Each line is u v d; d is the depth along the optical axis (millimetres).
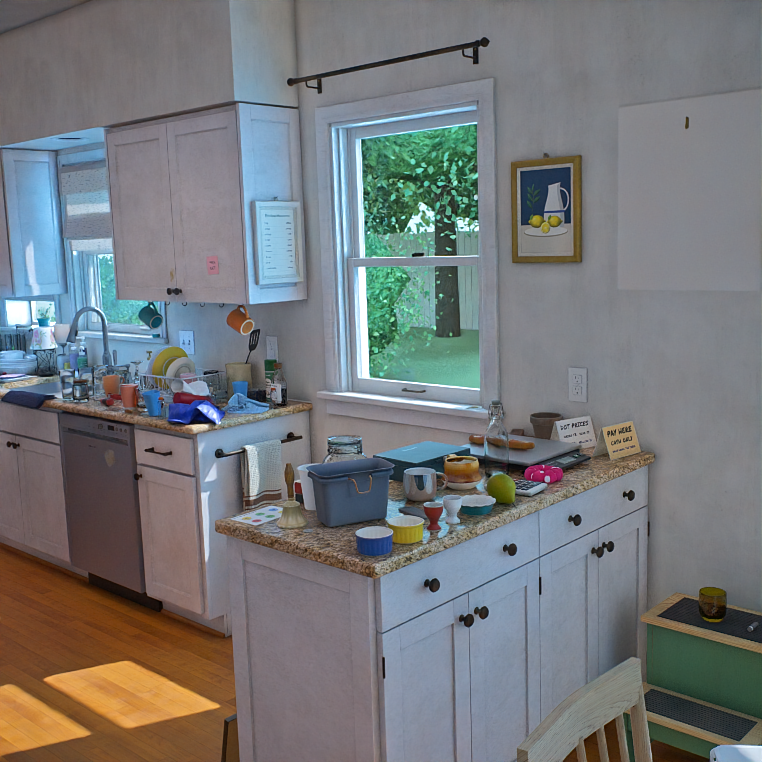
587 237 3119
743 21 2692
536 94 3178
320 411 4113
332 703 2275
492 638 2491
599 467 2877
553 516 2658
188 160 3995
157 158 4142
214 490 3801
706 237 2848
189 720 3224
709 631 2708
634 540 3057
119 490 4124
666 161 2901
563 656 2774
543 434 3192
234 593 2473
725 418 2882
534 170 3210
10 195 5118
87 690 3469
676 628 2761
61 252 5363
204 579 3813
